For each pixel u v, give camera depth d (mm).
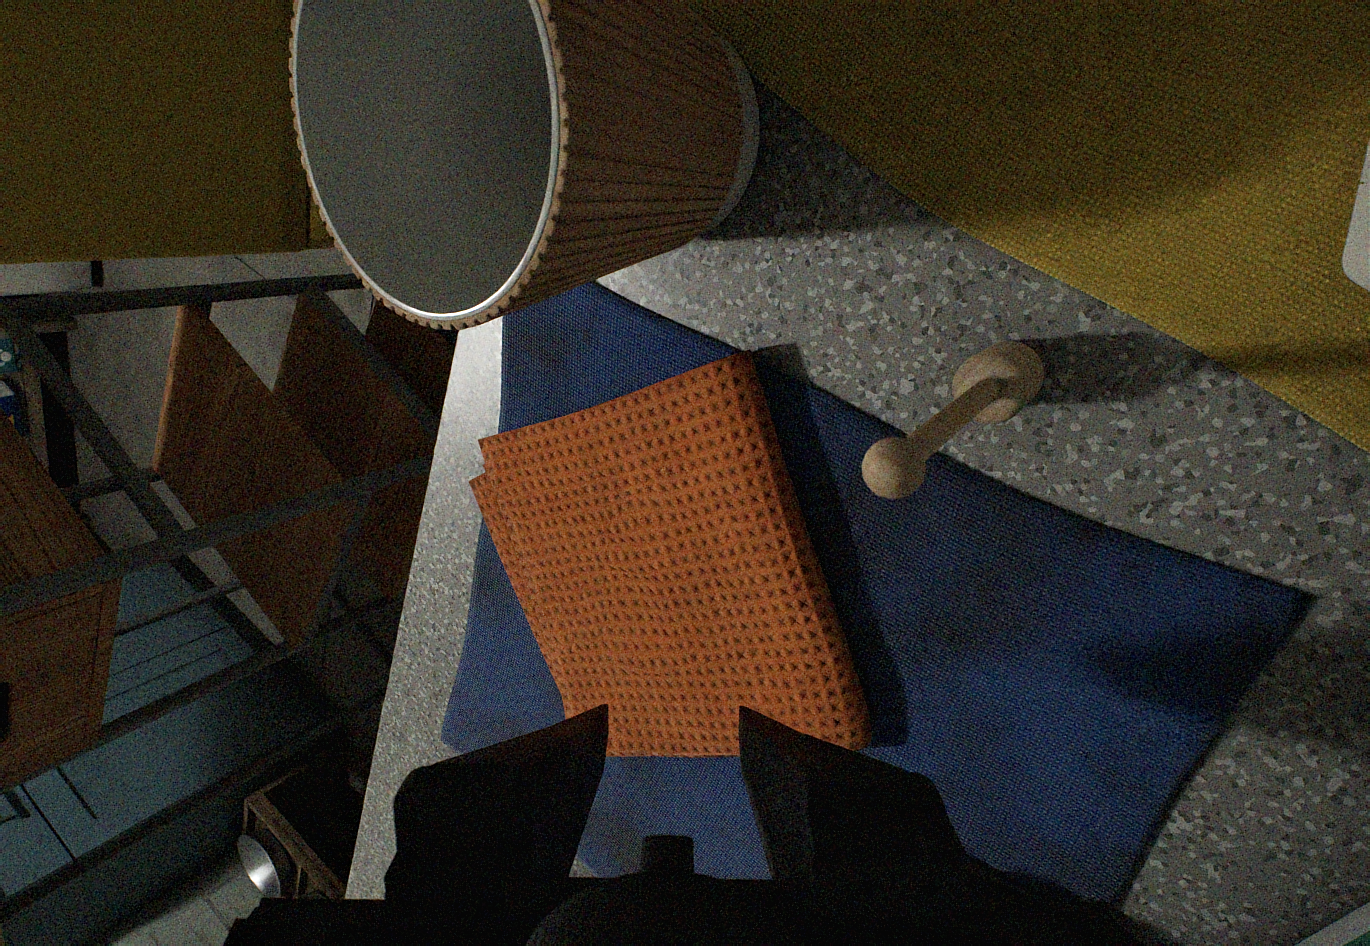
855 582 287
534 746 184
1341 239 190
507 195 267
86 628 1001
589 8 174
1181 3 194
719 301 288
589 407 335
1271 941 244
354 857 582
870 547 280
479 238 252
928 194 236
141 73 1366
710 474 292
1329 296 194
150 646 2363
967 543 261
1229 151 197
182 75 1417
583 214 187
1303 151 189
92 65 1306
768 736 198
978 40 220
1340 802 223
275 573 1435
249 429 1346
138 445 2713
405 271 229
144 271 2358
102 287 2536
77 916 1959
